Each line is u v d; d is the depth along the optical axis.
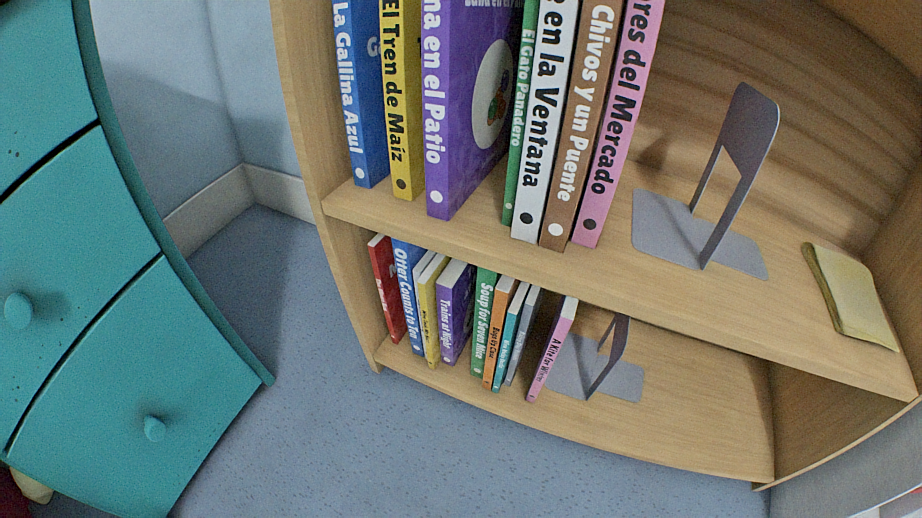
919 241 0.181
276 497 0.381
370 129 0.298
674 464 0.402
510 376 0.482
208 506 0.332
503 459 0.476
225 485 0.370
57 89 0.097
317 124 0.277
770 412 0.444
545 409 0.479
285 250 0.798
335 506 0.392
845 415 0.256
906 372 0.158
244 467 0.404
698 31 0.285
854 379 0.177
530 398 0.479
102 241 0.190
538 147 0.225
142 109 0.486
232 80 0.659
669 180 0.399
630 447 0.429
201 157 0.715
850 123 0.236
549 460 0.476
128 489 0.204
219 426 0.388
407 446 0.482
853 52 0.182
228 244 0.801
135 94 0.451
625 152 0.218
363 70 0.256
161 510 0.253
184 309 0.313
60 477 0.104
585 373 0.526
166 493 0.270
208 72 0.629
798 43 0.225
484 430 0.513
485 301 0.380
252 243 0.810
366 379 0.566
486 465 0.468
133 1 0.323
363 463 0.452
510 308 0.355
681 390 0.498
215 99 0.688
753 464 0.377
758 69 0.275
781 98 0.279
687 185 0.395
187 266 0.321
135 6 0.335
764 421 0.433
